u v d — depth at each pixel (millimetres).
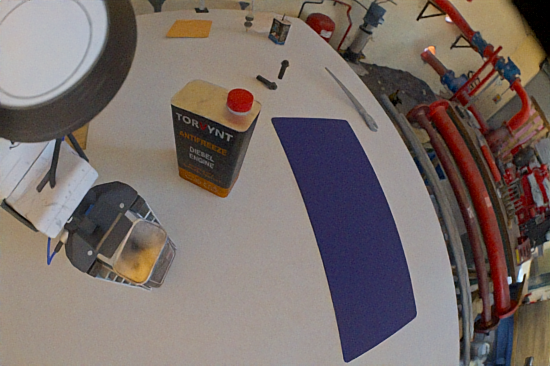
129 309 342
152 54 558
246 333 353
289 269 396
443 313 402
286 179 454
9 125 62
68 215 138
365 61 2201
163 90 501
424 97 2301
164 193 413
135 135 448
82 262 217
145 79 512
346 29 1708
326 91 585
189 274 374
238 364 334
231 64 568
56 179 133
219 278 378
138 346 324
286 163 467
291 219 427
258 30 682
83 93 76
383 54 2018
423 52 1816
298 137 493
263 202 431
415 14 1178
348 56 1885
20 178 126
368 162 505
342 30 1731
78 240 207
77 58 60
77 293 336
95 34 58
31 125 70
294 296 382
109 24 60
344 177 475
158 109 478
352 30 1709
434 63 1731
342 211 445
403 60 2052
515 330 346
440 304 409
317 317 373
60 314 317
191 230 398
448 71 1549
